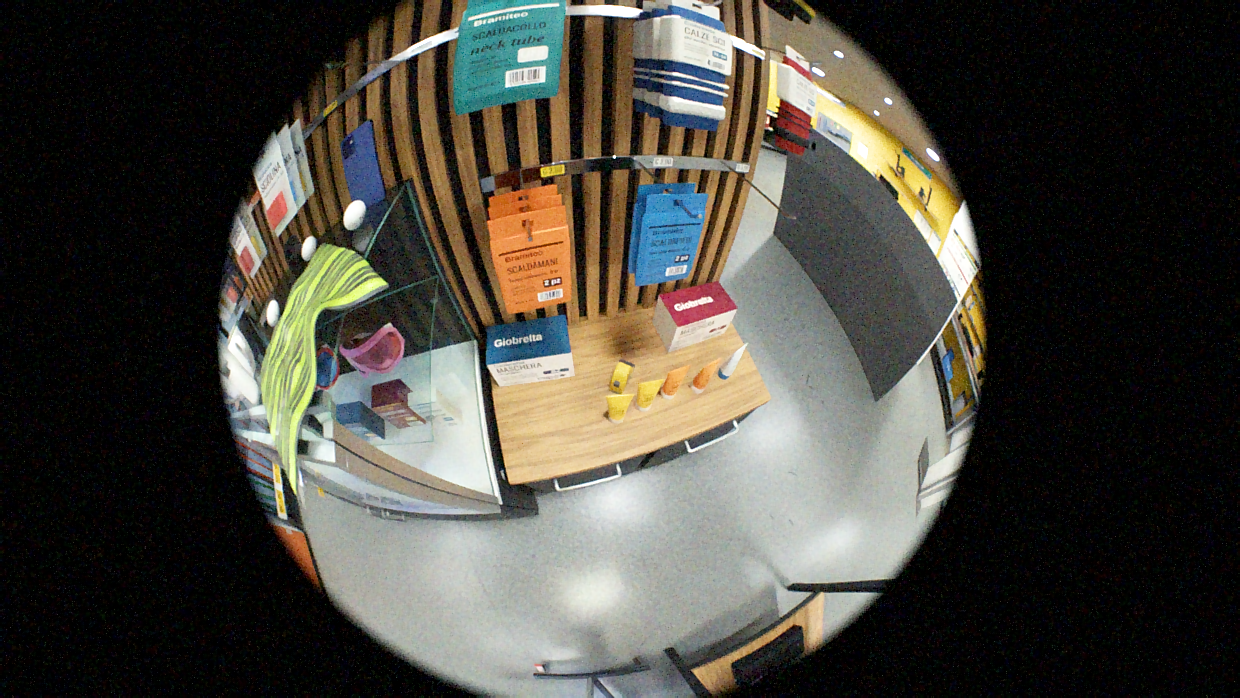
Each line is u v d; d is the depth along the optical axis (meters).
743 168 0.524
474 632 0.417
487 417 0.650
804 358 1.304
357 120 0.178
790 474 0.951
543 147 0.436
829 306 1.540
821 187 1.174
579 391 0.722
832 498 0.810
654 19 0.141
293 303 0.161
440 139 0.333
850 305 1.296
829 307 1.535
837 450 0.969
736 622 0.470
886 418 0.992
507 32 0.118
